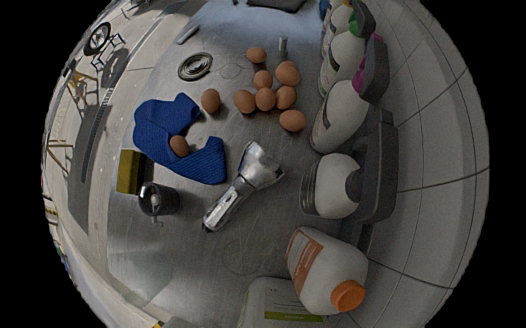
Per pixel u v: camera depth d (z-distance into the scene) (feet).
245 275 1.169
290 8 1.581
